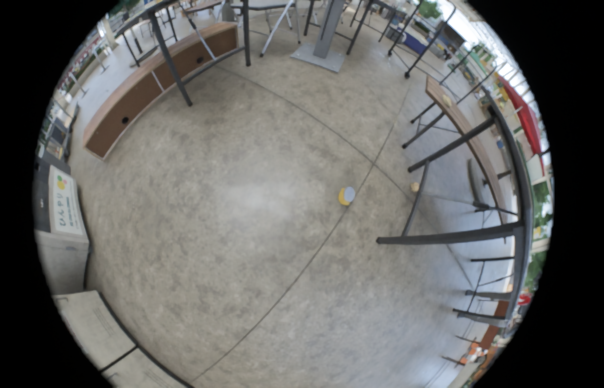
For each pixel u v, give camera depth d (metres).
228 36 0.745
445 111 0.481
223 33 0.691
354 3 2.626
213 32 0.634
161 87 0.697
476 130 0.320
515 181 0.107
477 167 0.955
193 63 0.752
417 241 0.443
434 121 0.584
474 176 0.932
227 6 0.837
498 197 0.457
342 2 0.452
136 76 0.489
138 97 0.587
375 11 2.720
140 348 0.334
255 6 0.497
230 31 0.712
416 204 0.579
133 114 0.640
